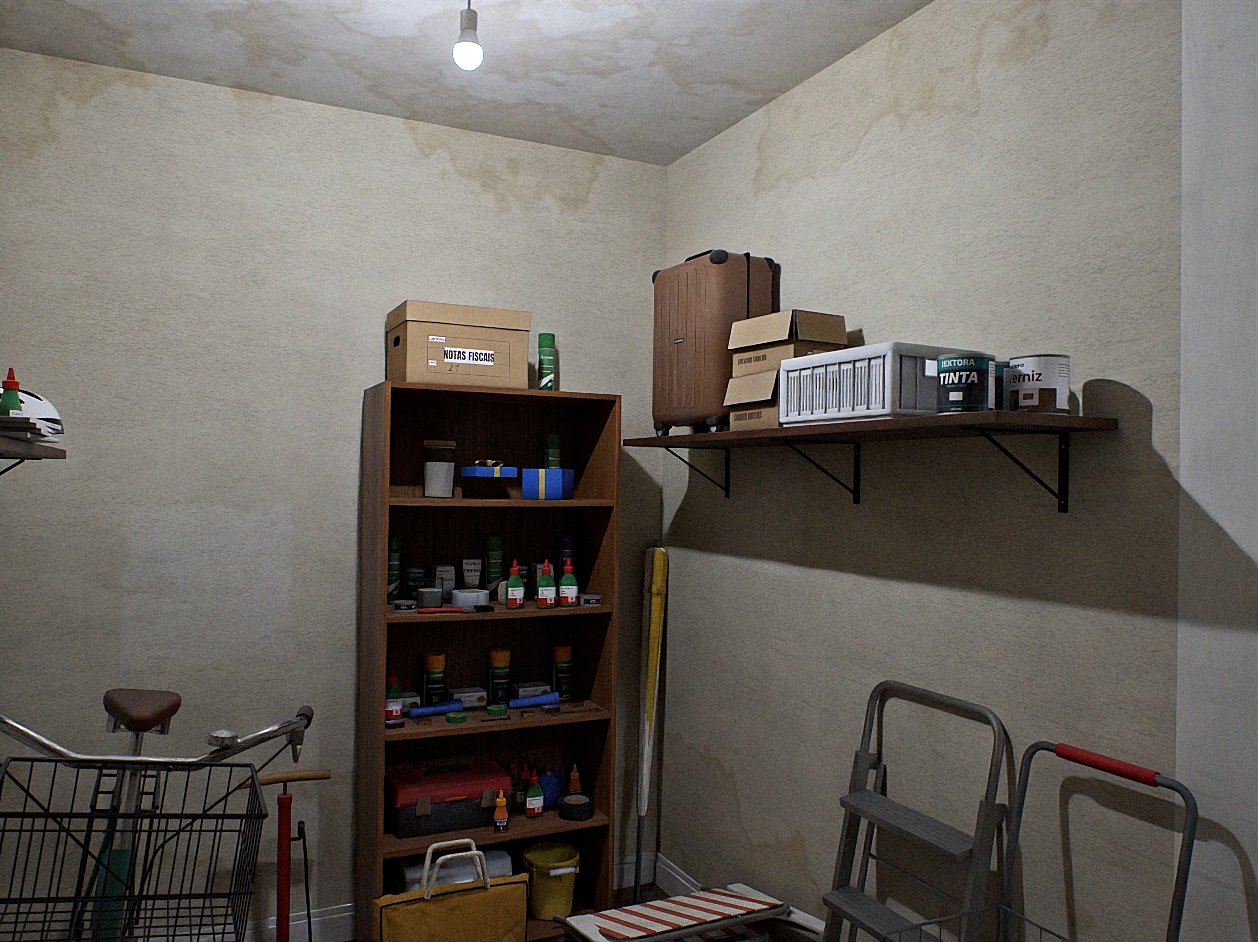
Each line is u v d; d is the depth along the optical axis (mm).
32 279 2555
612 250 3322
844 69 2513
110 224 2637
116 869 1480
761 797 2799
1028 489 1947
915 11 2265
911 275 2270
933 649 2181
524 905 2652
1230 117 1581
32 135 2554
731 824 2945
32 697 2553
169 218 2704
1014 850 1836
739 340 2486
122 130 2651
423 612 2715
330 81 2723
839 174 2524
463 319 2758
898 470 2298
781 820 2706
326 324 2895
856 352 1995
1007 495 1996
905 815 2138
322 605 2889
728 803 2963
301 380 2863
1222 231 1591
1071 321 1860
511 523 3126
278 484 2833
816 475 2591
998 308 2027
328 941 2878
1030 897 1920
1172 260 1671
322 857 2886
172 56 2570
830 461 2537
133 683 2661
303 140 2866
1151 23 1713
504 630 3115
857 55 2465
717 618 3045
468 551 3062
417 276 3019
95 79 2621
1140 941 1699
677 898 2777
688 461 3235
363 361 2944
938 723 2162
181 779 2714
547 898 2947
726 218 3041
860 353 1984
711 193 3129
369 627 2775
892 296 2329
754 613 2853
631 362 3354
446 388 2715
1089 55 1831
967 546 2094
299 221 2861
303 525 2865
